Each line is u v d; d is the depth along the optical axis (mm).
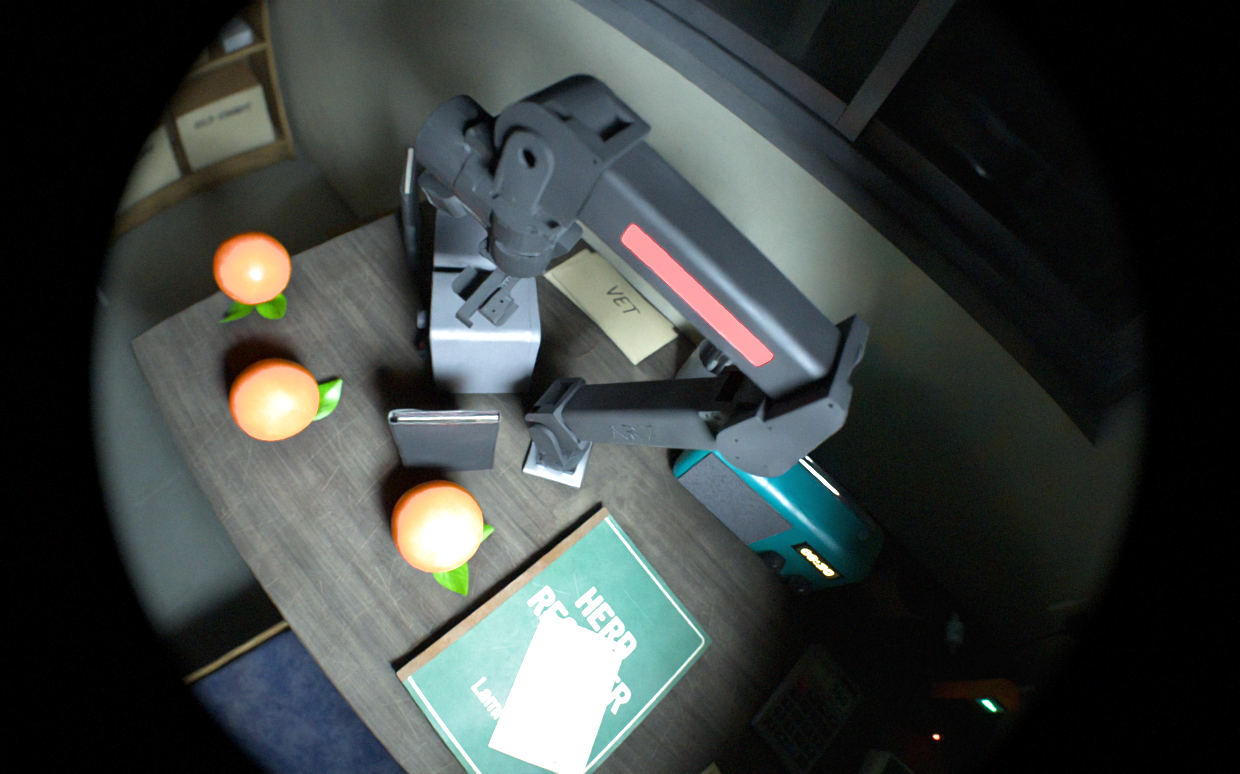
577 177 265
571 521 602
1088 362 483
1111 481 451
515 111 254
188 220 1439
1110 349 475
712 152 600
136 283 1272
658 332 797
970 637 683
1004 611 657
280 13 1232
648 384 446
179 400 523
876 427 659
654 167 276
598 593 547
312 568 488
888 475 689
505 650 489
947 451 597
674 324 826
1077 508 499
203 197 1502
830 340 295
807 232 574
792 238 592
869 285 556
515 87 770
